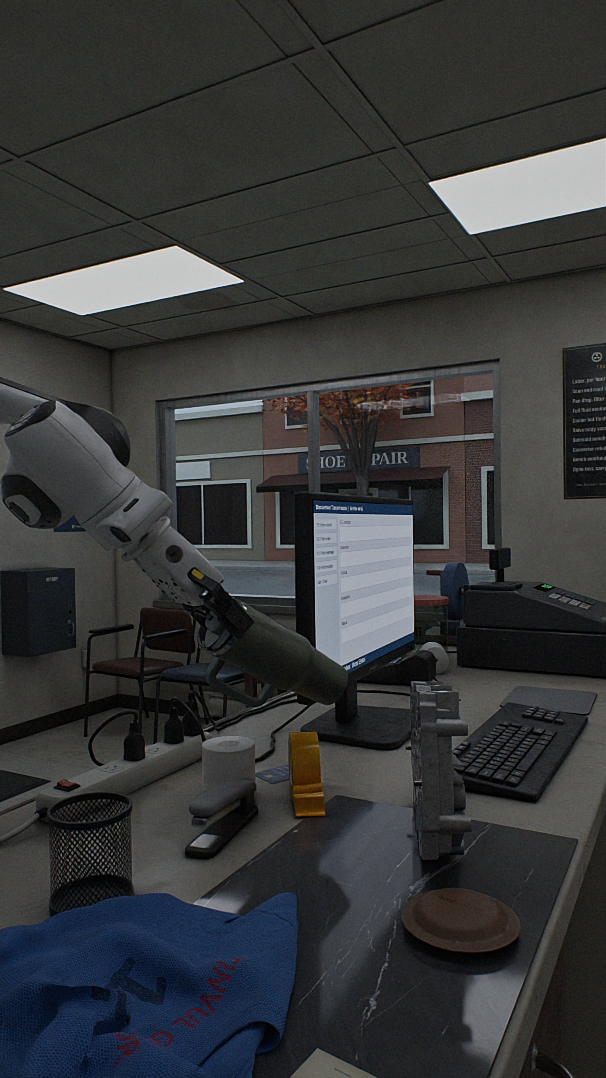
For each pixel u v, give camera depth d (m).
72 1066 0.482
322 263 3.651
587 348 3.795
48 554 4.852
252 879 0.770
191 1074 0.471
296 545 1.101
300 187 2.826
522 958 0.624
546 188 2.849
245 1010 0.537
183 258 3.528
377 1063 0.506
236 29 1.923
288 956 0.604
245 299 4.212
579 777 1.068
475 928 0.635
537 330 3.915
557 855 0.814
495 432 4.080
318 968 0.614
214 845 0.841
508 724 1.258
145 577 5.268
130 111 2.293
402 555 1.491
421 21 1.904
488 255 3.561
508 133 2.460
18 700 4.634
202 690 4.795
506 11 1.873
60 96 2.209
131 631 5.344
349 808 0.958
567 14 1.888
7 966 0.610
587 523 3.817
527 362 3.944
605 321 3.752
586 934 1.535
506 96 2.245
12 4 1.821
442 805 0.741
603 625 1.732
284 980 0.570
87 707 4.672
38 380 4.786
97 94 2.201
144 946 0.596
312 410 4.644
